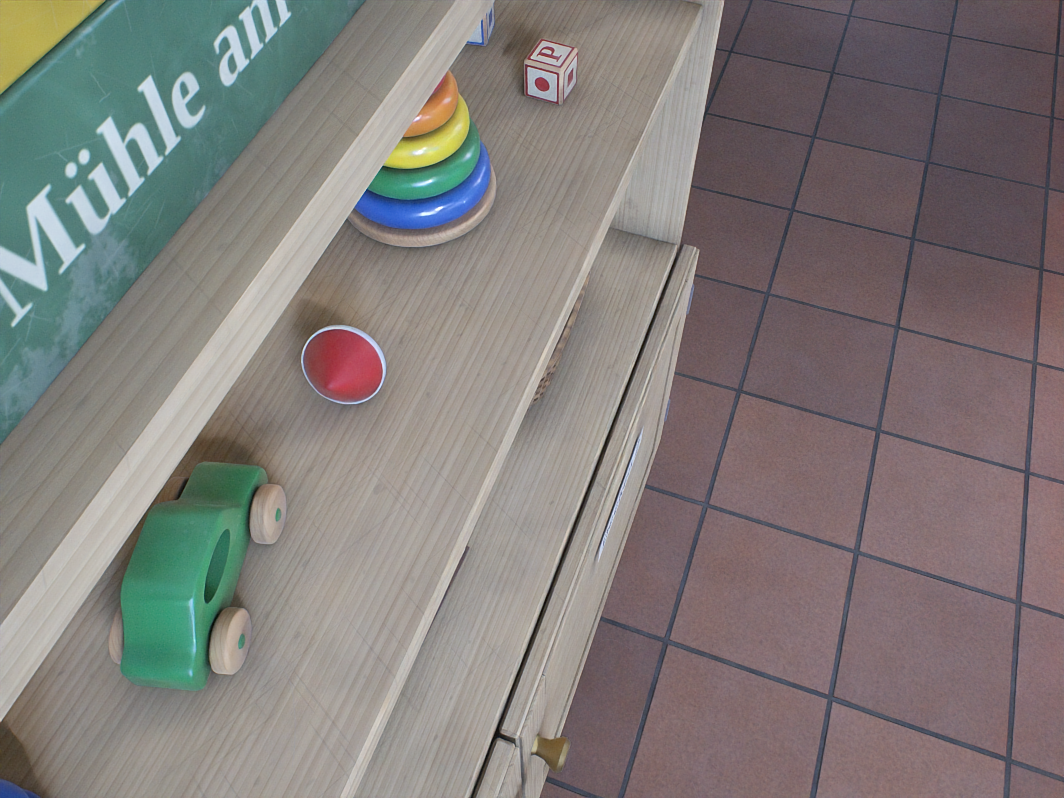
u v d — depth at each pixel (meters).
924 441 1.537
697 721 1.275
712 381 1.610
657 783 1.229
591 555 0.870
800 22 2.227
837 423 1.558
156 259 0.234
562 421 0.916
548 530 0.847
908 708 1.284
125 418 0.206
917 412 1.570
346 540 0.515
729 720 1.275
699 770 1.238
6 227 0.186
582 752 1.252
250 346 0.234
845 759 1.245
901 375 1.616
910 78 2.098
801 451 1.526
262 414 0.565
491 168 0.674
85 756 0.449
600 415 0.920
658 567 1.408
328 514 0.525
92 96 0.198
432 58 0.291
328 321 0.607
